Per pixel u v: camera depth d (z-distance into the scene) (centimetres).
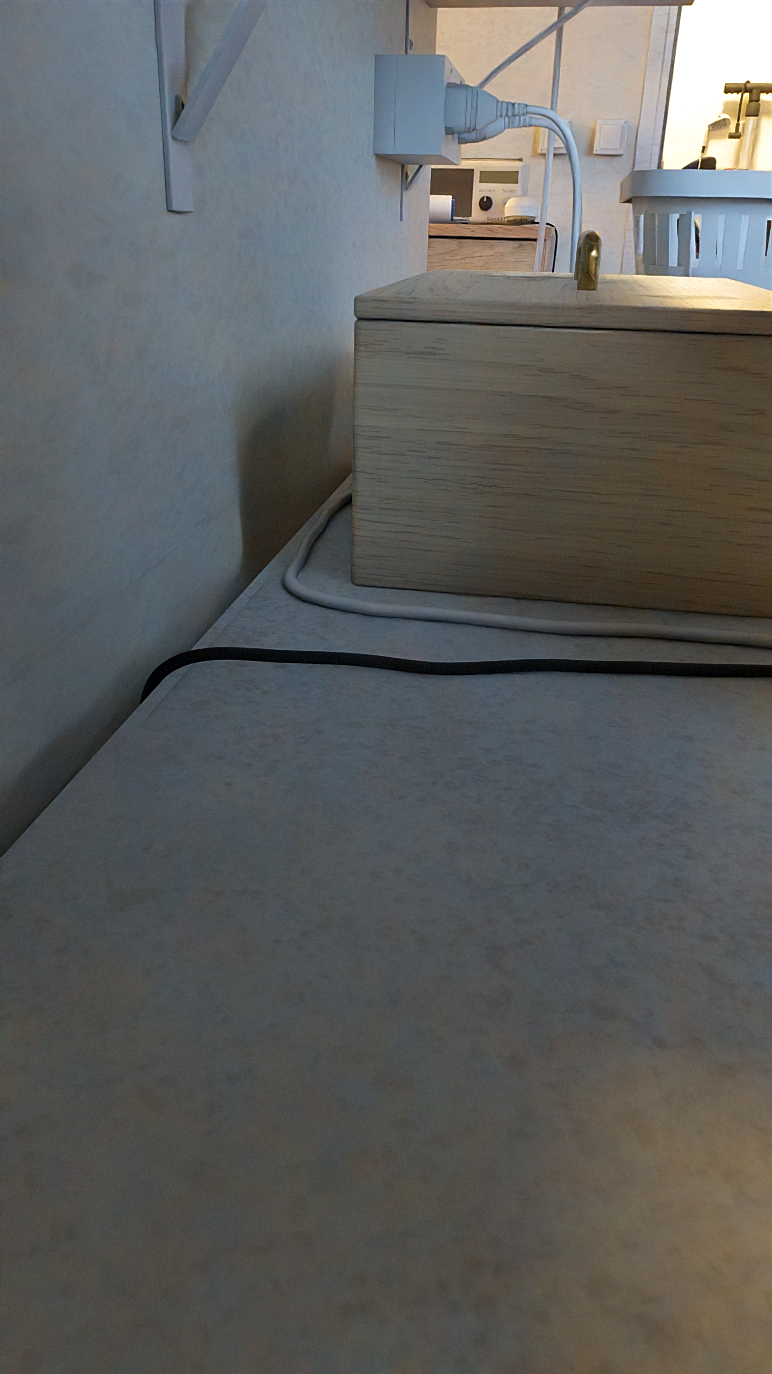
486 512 43.5
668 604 43.9
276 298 54.4
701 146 356.4
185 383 42.4
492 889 25.3
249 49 46.1
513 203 191.8
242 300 48.7
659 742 32.8
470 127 75.1
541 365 40.5
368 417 42.6
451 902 24.8
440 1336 15.1
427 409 42.0
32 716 32.1
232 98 44.5
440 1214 17.0
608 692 36.3
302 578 47.0
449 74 75.1
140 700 36.9
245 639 40.0
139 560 39.4
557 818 28.4
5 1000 21.3
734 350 39.0
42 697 32.6
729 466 40.9
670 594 43.7
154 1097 19.1
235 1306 15.4
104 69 32.5
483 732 33.1
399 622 42.1
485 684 36.6
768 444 40.3
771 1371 14.8
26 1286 15.6
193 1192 17.2
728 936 23.8
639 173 75.2
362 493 44.1
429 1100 19.2
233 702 34.8
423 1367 14.7
